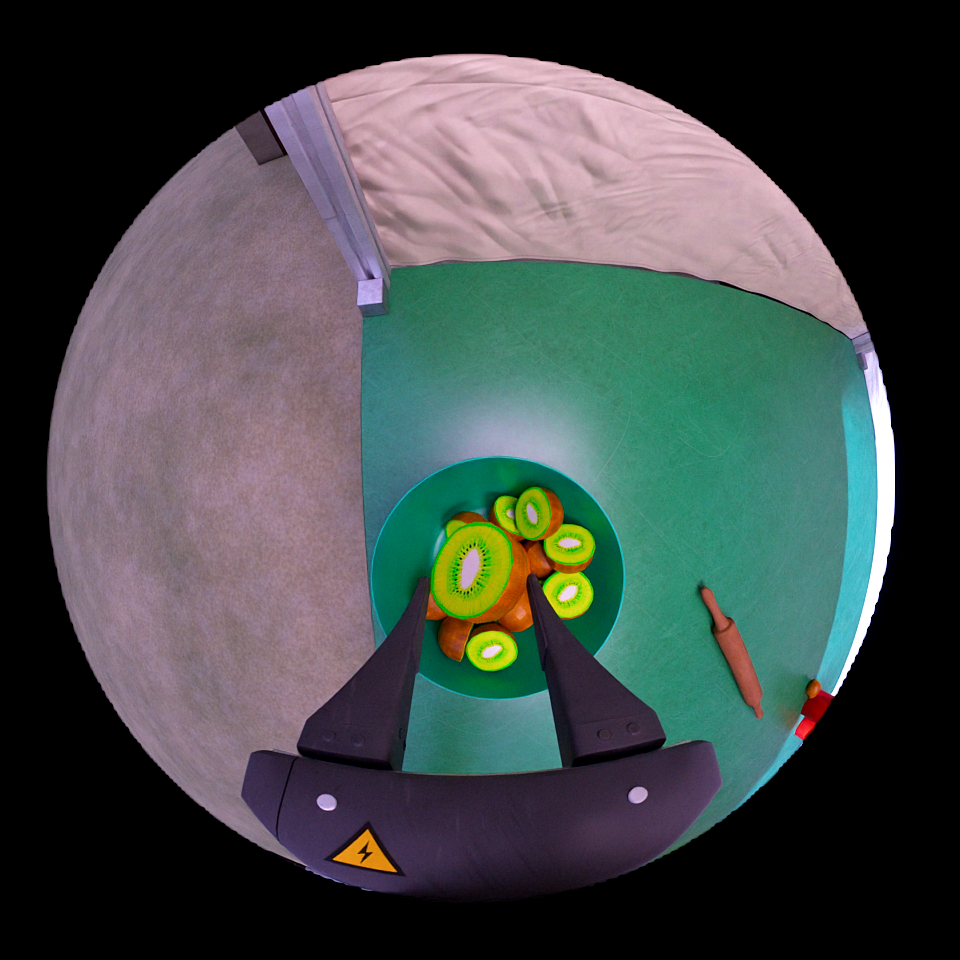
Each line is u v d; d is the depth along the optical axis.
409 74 0.136
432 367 0.454
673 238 0.371
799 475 0.446
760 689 0.400
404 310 0.457
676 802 0.055
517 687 0.336
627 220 0.352
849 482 0.444
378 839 0.054
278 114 0.124
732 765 0.425
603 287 0.457
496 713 0.437
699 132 0.152
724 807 0.415
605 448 0.449
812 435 0.448
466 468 0.352
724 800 0.418
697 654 0.438
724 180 0.222
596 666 0.121
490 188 0.312
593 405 0.451
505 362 0.454
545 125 0.215
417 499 0.360
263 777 0.067
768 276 0.392
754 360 0.453
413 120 0.206
